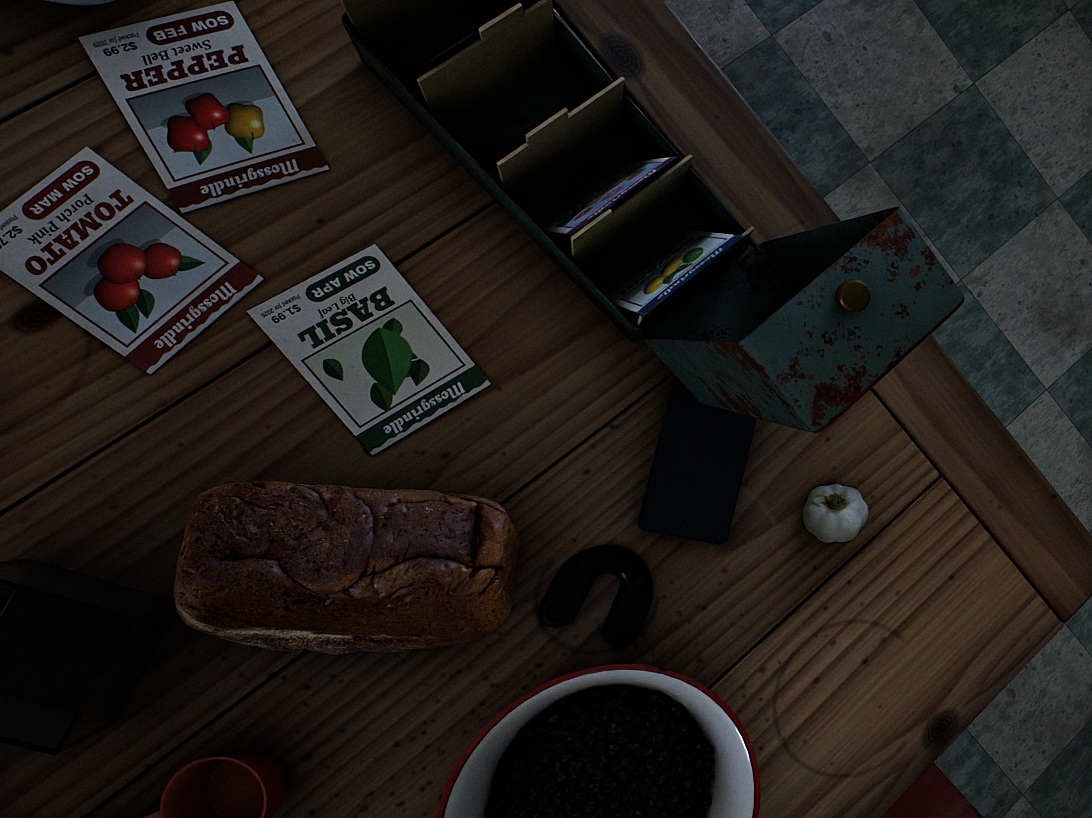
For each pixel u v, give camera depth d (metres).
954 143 1.687
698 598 0.778
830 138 1.609
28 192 0.649
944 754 1.619
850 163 1.619
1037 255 1.732
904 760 0.830
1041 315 1.728
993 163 1.711
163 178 0.673
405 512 0.632
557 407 0.750
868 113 1.635
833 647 0.814
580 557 0.742
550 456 0.746
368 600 0.620
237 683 0.673
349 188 0.711
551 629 0.740
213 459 0.675
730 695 0.783
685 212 0.790
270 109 0.696
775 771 0.792
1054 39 1.768
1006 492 0.878
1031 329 1.720
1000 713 1.658
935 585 0.849
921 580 0.844
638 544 0.765
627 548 0.761
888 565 0.835
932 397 0.858
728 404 0.640
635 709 0.734
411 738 0.706
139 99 0.671
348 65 0.716
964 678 0.853
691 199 0.784
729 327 0.735
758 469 0.800
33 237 0.648
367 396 0.705
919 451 0.850
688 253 0.729
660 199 0.745
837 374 0.511
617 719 0.730
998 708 1.657
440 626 0.658
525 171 0.701
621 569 0.748
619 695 0.732
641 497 0.767
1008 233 1.714
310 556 0.602
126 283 0.662
